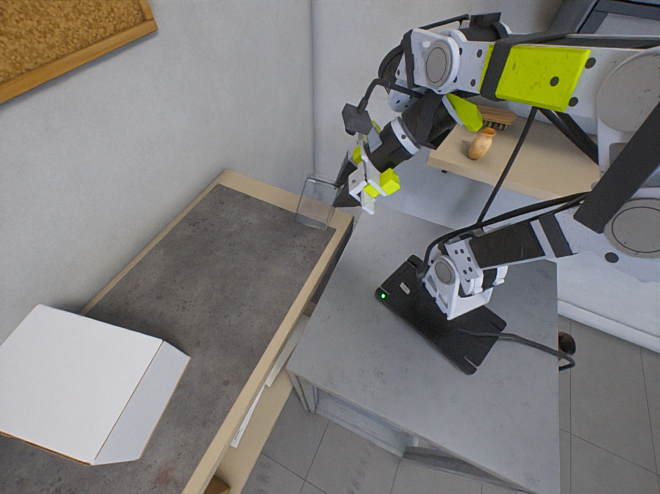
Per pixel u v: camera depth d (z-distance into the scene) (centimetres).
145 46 49.1
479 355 47.6
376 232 63.0
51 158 43.0
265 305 57.0
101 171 50.2
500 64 24.1
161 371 43.3
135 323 54.6
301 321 112.8
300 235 66.9
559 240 24.7
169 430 45.1
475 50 26.5
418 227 64.0
